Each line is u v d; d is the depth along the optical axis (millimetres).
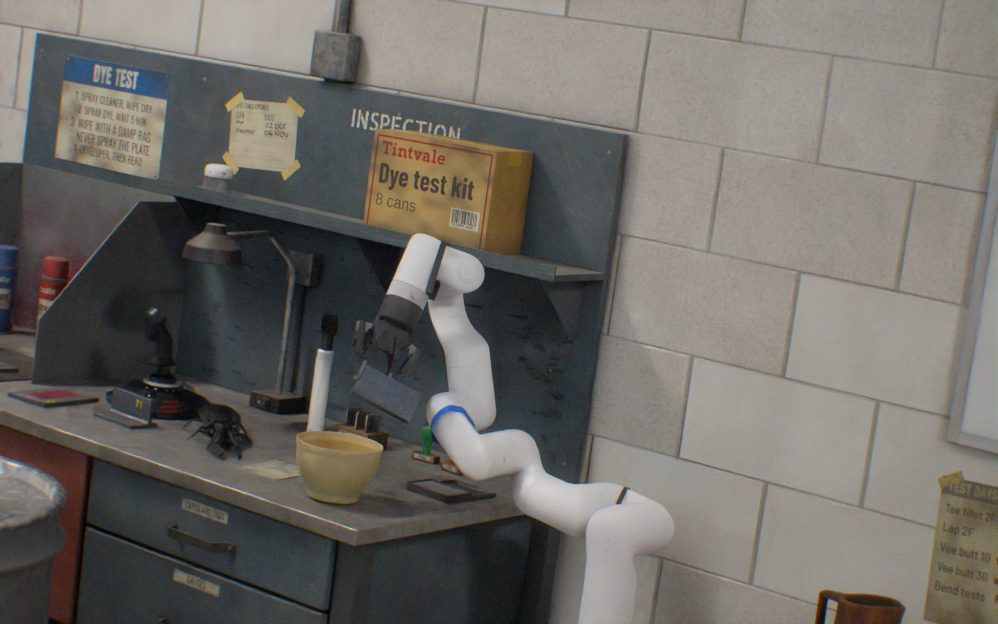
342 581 3779
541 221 4293
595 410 4258
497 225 4225
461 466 3921
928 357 3829
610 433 4239
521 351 4331
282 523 3845
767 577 4037
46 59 5144
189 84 4861
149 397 4414
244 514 3899
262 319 4747
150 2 4965
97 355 4703
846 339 3926
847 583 3937
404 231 4298
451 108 4420
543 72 4312
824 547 3963
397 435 4527
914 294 3844
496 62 4380
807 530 3984
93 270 4645
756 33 4019
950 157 3794
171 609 4017
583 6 4249
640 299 4189
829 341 3947
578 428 4253
